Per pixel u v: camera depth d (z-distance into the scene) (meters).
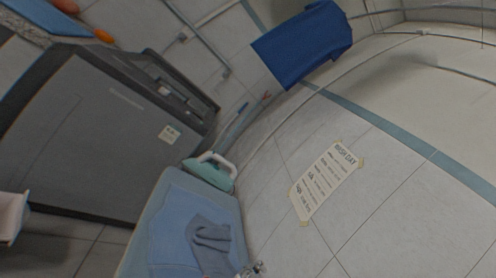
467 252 0.415
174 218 0.214
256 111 0.992
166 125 0.286
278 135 0.762
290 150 0.671
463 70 0.738
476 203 0.458
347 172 0.551
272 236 0.502
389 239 0.449
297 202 0.538
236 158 0.818
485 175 0.495
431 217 0.459
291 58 0.725
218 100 0.657
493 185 0.481
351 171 0.550
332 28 0.770
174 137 0.338
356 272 0.425
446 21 1.217
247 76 0.746
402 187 0.502
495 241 0.416
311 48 0.778
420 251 0.429
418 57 0.862
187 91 0.402
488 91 0.647
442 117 0.606
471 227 0.437
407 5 1.218
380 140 0.588
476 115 0.593
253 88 0.849
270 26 0.630
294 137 0.708
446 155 0.527
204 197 0.368
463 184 0.483
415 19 1.359
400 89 0.722
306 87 0.972
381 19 1.248
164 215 0.186
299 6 0.668
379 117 0.642
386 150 0.565
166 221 0.187
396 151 0.557
